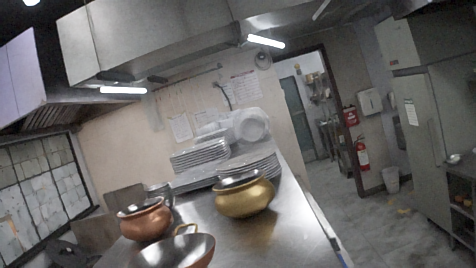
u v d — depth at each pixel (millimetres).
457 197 2355
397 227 3397
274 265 468
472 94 2393
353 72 4415
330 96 5706
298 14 2027
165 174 3791
